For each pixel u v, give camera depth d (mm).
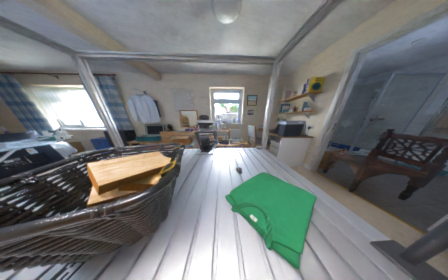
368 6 795
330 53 1217
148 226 198
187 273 177
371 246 208
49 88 1969
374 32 864
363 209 867
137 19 899
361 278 167
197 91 2101
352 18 890
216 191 365
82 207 230
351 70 1022
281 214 264
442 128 1396
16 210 158
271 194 338
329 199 329
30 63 1609
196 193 356
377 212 839
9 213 154
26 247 113
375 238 222
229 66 1702
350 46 1027
